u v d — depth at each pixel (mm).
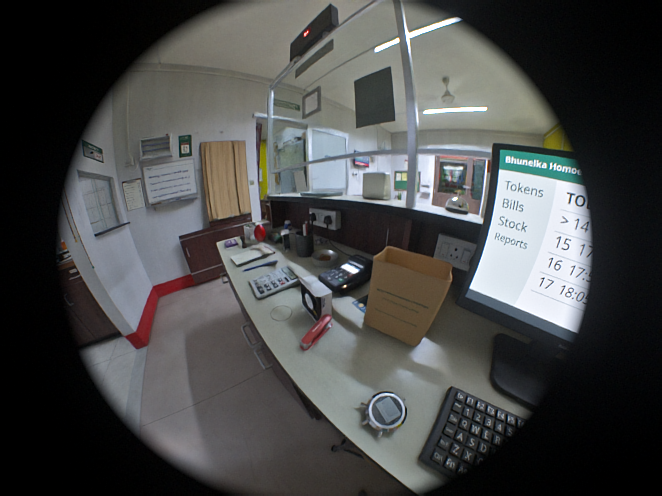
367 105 384
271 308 378
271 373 780
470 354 198
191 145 1159
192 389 552
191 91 886
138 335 653
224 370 739
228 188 1576
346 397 178
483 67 609
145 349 669
